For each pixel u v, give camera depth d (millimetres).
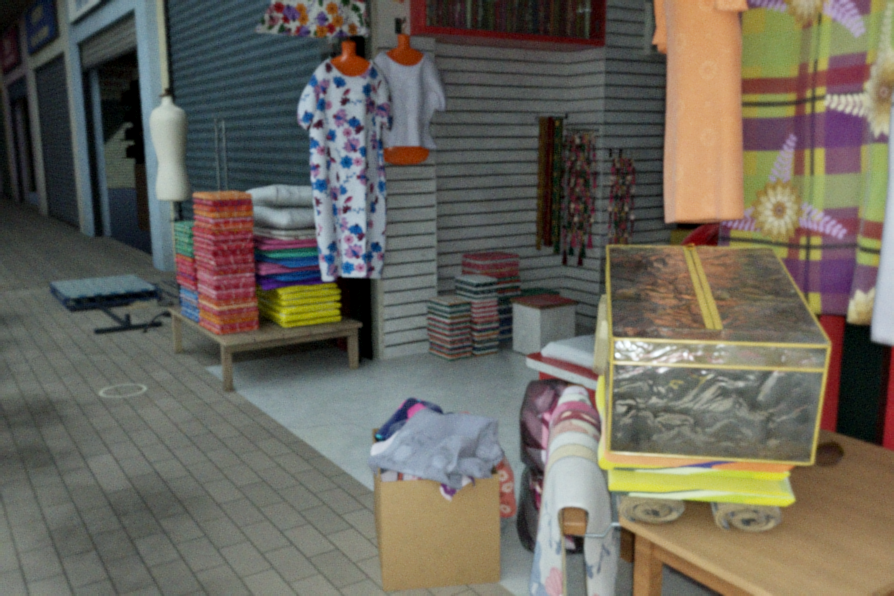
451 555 2204
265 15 3817
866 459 1924
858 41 1924
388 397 3875
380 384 4085
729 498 1557
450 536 2195
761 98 2137
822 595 1352
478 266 4798
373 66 4030
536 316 4479
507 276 4883
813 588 1373
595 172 5054
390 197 4435
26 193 17941
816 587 1376
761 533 1567
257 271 4149
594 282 5244
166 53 7196
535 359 3645
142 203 10333
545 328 4485
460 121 4843
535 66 5082
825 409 2524
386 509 2155
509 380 4134
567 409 2033
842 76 1952
